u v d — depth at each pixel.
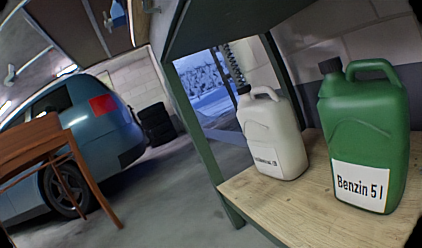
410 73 0.300
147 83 4.446
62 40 1.976
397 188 0.179
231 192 0.622
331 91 0.289
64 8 1.397
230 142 2.109
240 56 1.207
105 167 1.581
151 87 4.476
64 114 1.471
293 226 0.349
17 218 1.096
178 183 1.564
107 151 1.597
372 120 0.207
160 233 0.917
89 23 2.028
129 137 1.791
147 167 2.542
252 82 1.220
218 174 0.716
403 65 0.321
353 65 0.246
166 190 1.509
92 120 1.556
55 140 0.894
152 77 4.483
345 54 0.550
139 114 3.840
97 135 1.563
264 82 1.106
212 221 0.881
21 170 0.957
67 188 1.338
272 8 0.459
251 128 0.584
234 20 0.472
